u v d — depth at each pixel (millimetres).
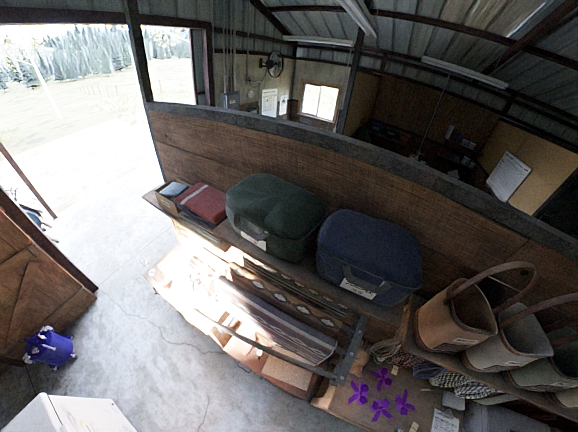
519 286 532
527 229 434
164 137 1124
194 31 1941
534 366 428
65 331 1585
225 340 1673
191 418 1322
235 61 2546
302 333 857
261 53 2954
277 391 1607
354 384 1100
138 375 1491
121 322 1838
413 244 611
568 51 1111
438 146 3508
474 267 608
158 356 1674
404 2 1653
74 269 1707
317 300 1055
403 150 3976
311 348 861
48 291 1377
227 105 2803
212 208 986
